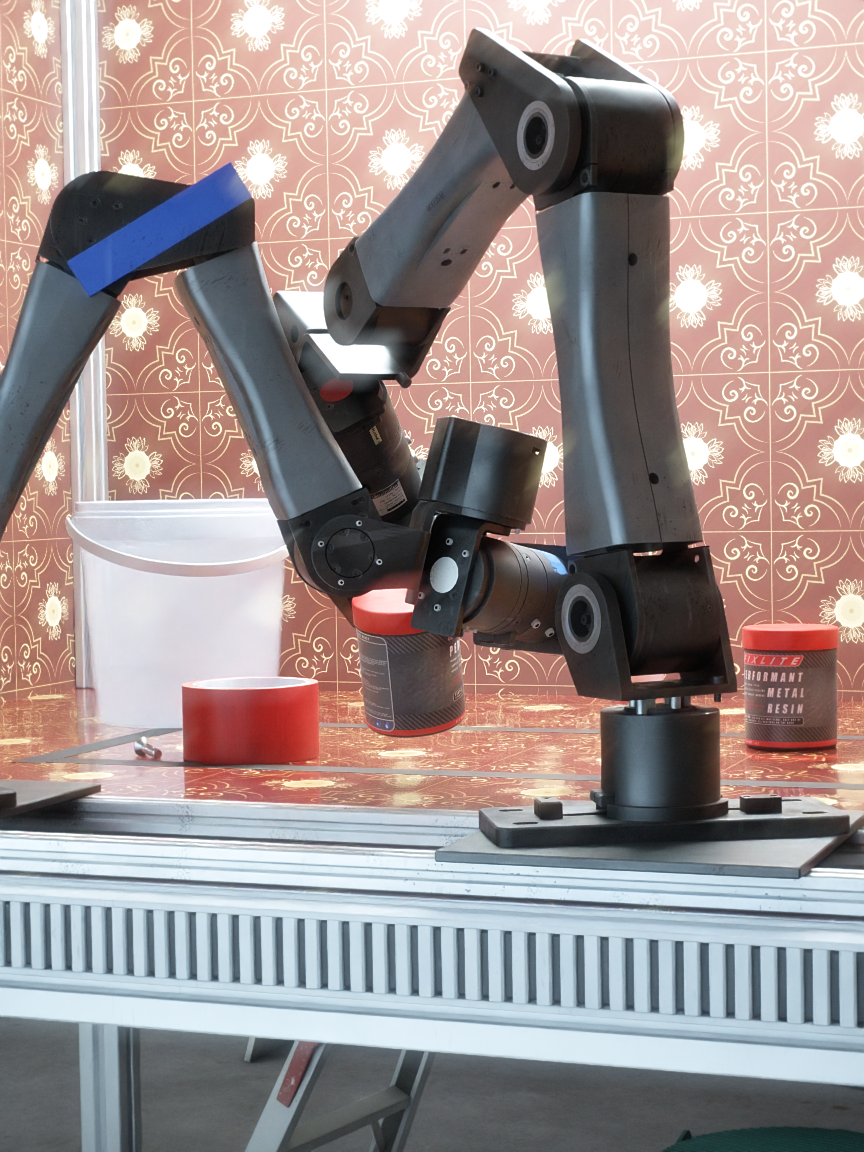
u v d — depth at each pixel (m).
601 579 1.176
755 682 1.754
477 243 1.356
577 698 2.192
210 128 2.339
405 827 1.319
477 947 1.107
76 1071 4.061
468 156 1.284
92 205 1.349
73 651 2.388
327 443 1.393
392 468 1.485
